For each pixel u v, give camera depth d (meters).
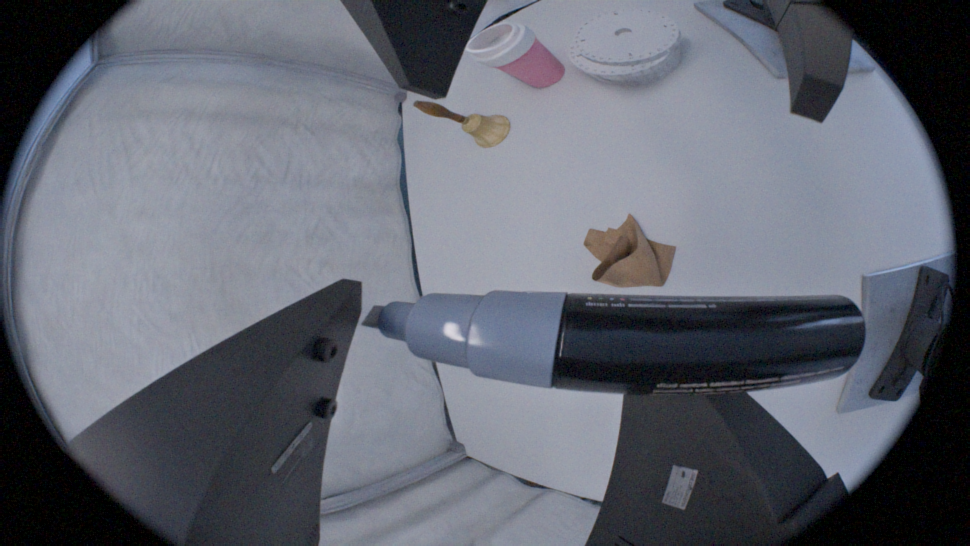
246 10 0.173
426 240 0.583
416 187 0.604
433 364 1.643
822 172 0.123
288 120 0.456
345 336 0.057
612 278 0.275
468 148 0.482
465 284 0.506
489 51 0.255
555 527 0.237
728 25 0.112
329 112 0.517
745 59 0.136
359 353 0.481
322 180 0.513
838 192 0.112
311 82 0.480
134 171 0.220
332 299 0.053
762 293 0.193
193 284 0.305
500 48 0.248
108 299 0.175
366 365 0.487
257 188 0.406
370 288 0.542
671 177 0.258
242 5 0.152
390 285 0.577
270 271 0.411
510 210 0.426
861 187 0.085
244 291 0.368
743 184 0.199
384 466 0.434
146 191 0.242
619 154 0.298
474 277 0.489
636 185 0.289
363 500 0.326
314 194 0.490
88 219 0.146
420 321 0.052
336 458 0.377
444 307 0.053
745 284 0.208
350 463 0.392
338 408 0.420
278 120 0.437
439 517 0.293
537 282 0.399
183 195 0.299
